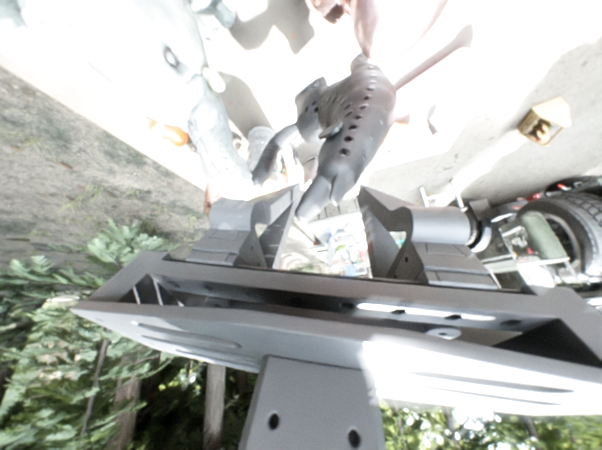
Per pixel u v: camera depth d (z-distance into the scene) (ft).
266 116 1.130
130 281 0.167
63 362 5.360
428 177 7.104
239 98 1.006
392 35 0.224
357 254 11.086
